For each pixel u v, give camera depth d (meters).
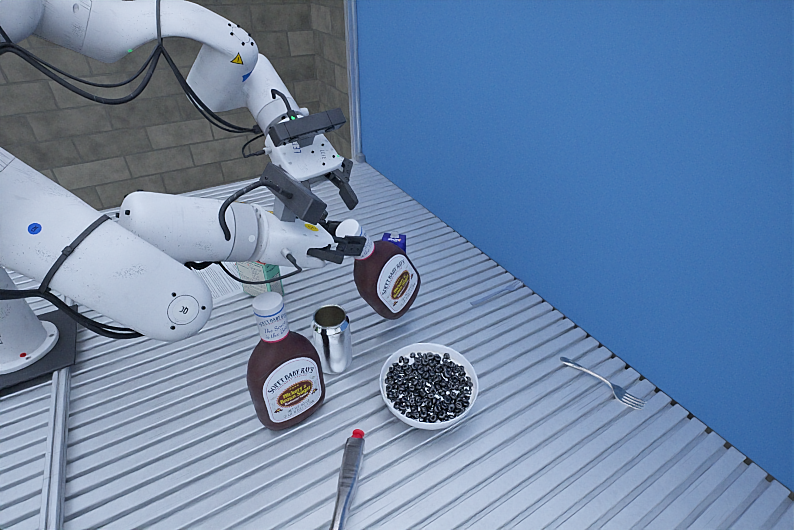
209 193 1.324
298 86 2.516
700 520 0.564
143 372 0.753
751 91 0.505
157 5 0.541
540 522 0.561
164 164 2.351
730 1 0.497
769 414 0.593
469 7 0.870
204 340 0.820
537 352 0.806
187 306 0.406
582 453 0.641
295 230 0.537
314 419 0.682
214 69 0.613
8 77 1.833
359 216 1.219
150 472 0.607
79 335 0.823
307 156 0.682
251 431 0.663
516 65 0.808
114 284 0.361
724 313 0.608
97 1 0.517
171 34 0.548
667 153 0.613
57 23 0.500
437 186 1.175
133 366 0.768
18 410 0.685
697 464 0.628
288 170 0.664
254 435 0.670
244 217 0.493
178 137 2.318
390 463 0.630
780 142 0.496
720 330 0.620
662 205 0.642
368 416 0.701
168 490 0.589
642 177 0.656
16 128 1.936
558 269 0.869
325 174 0.722
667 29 0.565
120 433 0.655
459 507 0.575
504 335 0.841
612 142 0.683
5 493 0.578
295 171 0.665
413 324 0.863
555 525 0.569
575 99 0.719
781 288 0.537
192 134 2.347
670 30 0.562
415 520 0.561
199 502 0.574
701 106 0.557
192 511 0.565
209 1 2.073
